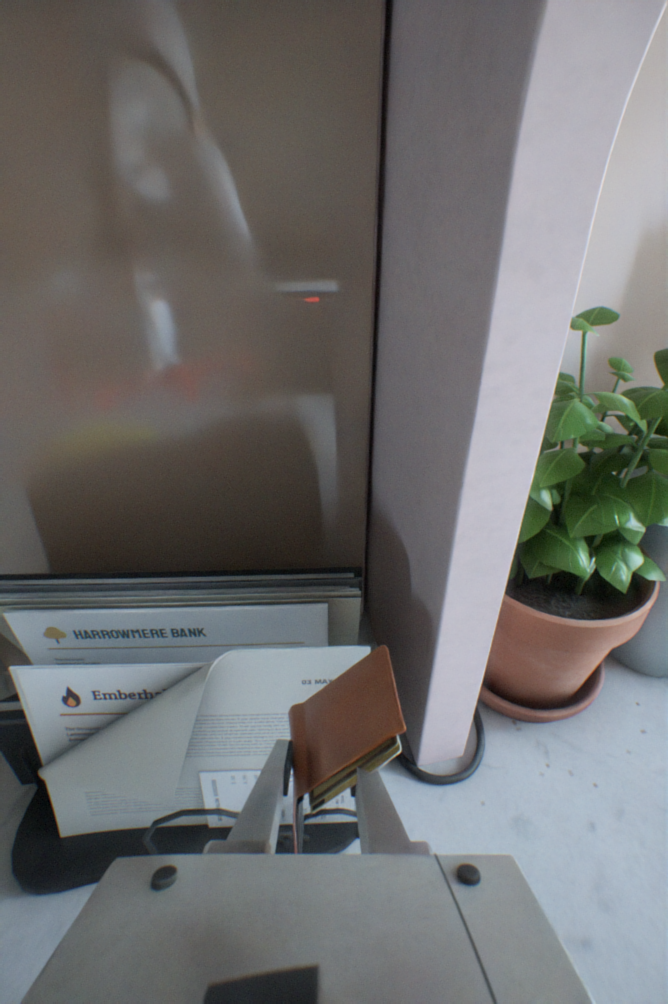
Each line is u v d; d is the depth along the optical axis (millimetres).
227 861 138
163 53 268
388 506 405
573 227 200
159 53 268
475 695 371
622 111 183
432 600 325
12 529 394
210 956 111
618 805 388
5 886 352
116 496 399
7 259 299
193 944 114
